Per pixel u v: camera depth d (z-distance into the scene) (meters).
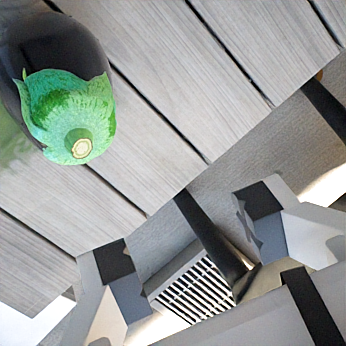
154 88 0.592
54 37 0.452
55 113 0.414
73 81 0.422
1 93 0.463
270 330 0.133
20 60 0.446
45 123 0.417
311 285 0.138
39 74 0.429
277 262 1.097
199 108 0.619
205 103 0.618
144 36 0.561
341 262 0.144
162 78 0.589
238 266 1.167
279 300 0.139
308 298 0.134
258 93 0.633
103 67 0.461
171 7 0.555
